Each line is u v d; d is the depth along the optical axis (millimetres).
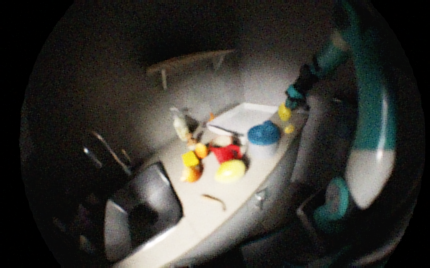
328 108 502
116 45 301
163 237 238
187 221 275
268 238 662
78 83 231
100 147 418
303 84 337
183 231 250
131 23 285
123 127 490
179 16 424
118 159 464
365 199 78
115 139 474
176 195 360
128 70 410
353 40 51
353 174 107
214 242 352
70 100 222
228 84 857
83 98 283
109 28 215
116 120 452
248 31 579
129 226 409
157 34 415
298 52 456
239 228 470
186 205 321
